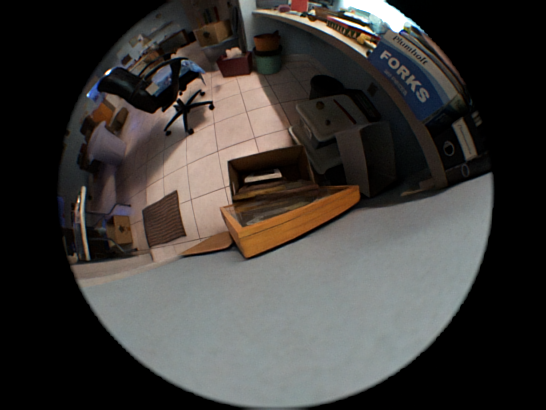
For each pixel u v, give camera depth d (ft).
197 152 3.322
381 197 1.412
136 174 3.345
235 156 3.247
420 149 1.674
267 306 0.288
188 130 3.238
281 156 2.594
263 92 3.636
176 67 1.441
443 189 0.374
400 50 0.213
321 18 0.766
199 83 3.981
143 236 2.934
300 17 0.879
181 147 3.389
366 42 0.526
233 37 2.701
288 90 3.627
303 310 0.234
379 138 1.789
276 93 3.609
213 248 1.526
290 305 0.270
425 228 0.264
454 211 0.170
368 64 0.573
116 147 2.962
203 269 0.818
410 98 0.374
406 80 0.329
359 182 1.881
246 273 0.609
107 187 3.395
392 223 0.504
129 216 3.068
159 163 3.344
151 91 1.488
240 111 3.510
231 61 3.114
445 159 0.328
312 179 2.231
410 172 2.175
